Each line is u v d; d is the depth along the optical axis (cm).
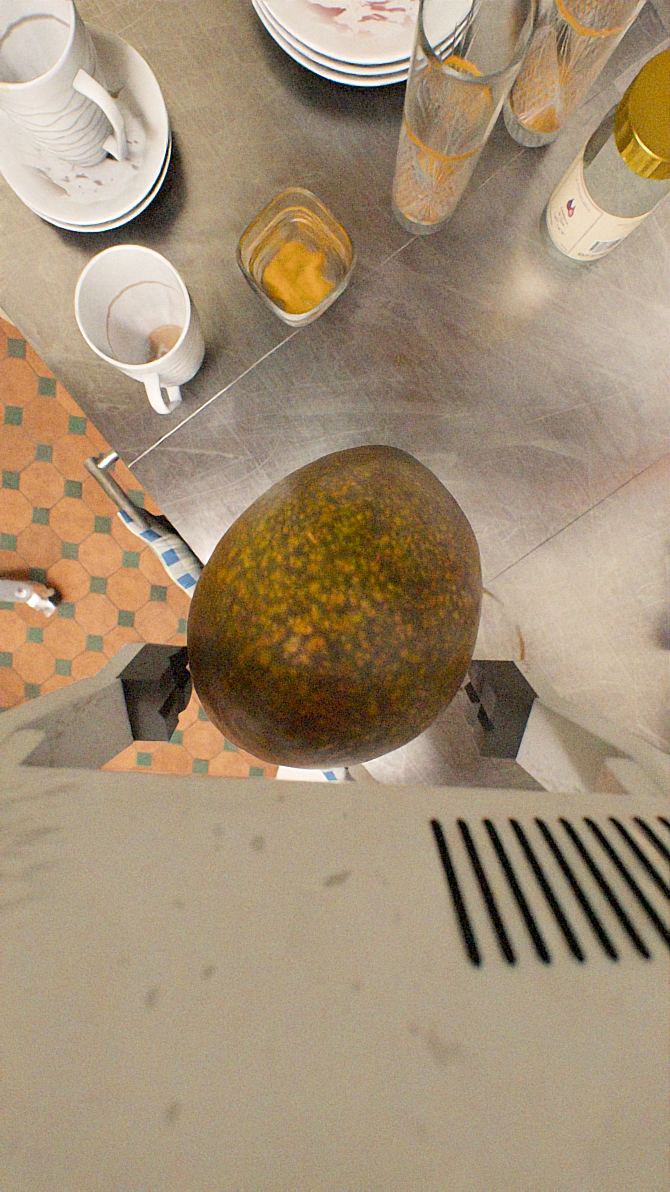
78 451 123.3
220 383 36.5
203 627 8.3
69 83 25.9
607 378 37.0
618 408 37.3
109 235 34.8
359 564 7.3
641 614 40.1
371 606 7.1
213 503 38.0
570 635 40.3
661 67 24.4
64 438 122.7
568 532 38.9
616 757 7.1
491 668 9.4
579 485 38.3
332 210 34.7
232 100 33.5
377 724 7.3
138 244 34.9
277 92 33.5
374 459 9.5
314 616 7.0
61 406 121.4
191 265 35.2
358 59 30.1
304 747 7.3
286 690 7.0
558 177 34.6
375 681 7.0
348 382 36.7
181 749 137.0
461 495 38.2
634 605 39.9
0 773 5.2
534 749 8.6
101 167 32.8
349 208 34.7
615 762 6.7
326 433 37.3
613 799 5.2
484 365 36.7
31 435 122.4
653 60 24.3
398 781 42.2
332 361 36.4
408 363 36.5
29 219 34.5
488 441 37.6
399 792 5.2
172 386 34.1
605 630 40.3
